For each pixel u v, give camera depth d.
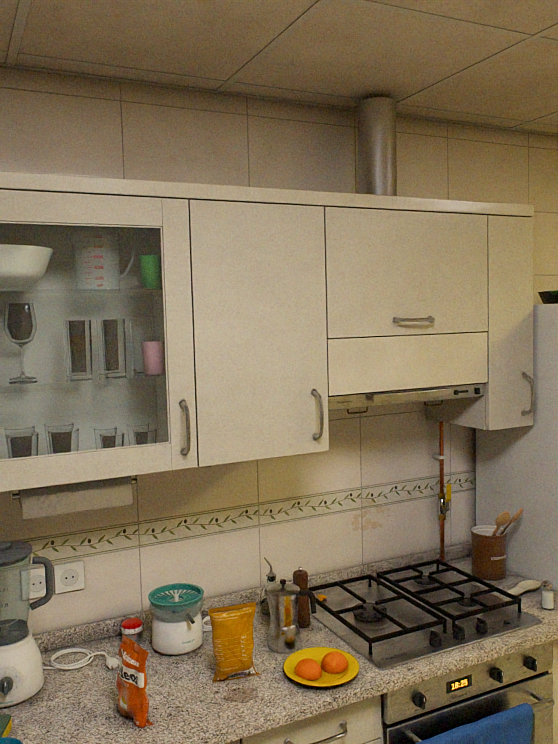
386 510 2.485
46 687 1.774
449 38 1.749
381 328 2.039
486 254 2.200
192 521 2.161
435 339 2.131
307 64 1.904
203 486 2.171
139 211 1.706
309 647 1.950
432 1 1.538
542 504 2.334
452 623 2.016
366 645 1.941
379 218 2.016
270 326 1.880
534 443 2.352
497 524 2.348
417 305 2.092
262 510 2.266
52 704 1.694
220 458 1.836
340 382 1.989
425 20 1.637
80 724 1.607
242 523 2.237
